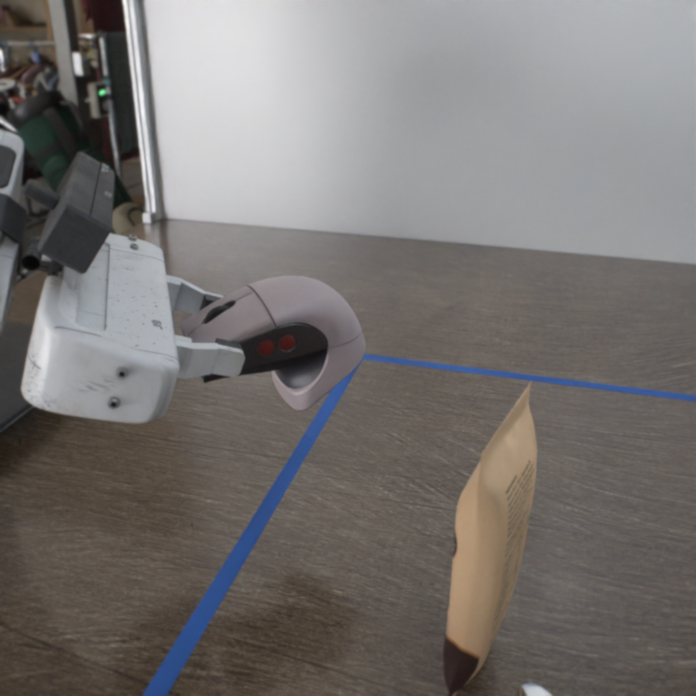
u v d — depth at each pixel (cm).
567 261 110.2
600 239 112.3
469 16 103.4
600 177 108.2
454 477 57.3
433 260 109.8
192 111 121.3
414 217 118.9
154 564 47.7
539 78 104.5
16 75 386.7
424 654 41.1
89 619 43.1
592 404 68.6
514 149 109.9
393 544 49.9
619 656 40.9
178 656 40.7
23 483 55.8
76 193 35.4
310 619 43.4
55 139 268.8
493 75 106.1
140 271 45.0
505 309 91.3
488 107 108.2
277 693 38.5
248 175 123.7
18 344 73.8
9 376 67.1
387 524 51.9
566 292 97.4
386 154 115.6
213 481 56.5
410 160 115.0
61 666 39.9
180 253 111.9
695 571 47.4
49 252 33.9
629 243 111.3
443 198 116.2
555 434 63.5
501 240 116.7
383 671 39.9
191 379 72.6
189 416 65.8
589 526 51.8
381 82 110.9
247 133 120.4
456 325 86.3
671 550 49.4
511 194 113.0
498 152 110.7
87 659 40.4
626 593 45.6
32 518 51.9
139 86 119.8
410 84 109.9
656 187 106.6
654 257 111.2
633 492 55.6
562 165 109.0
